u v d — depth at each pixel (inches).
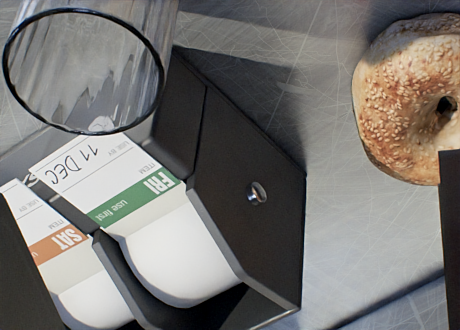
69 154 21.00
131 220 22.07
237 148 22.83
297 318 28.10
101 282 23.20
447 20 21.33
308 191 25.13
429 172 22.74
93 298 23.41
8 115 24.34
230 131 22.92
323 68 22.79
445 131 22.48
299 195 23.95
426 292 26.52
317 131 23.93
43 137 24.04
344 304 27.60
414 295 26.76
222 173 21.94
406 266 26.51
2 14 22.54
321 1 21.71
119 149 20.81
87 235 22.46
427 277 26.70
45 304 3.43
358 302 27.51
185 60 22.81
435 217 25.36
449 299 2.55
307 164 24.59
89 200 21.77
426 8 21.63
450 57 20.81
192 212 21.55
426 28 21.21
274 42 22.46
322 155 24.38
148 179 21.26
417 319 26.20
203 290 22.51
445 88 21.16
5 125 24.54
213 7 22.01
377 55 21.50
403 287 27.01
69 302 23.67
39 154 23.61
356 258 26.47
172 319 22.81
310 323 28.19
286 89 23.23
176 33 22.50
